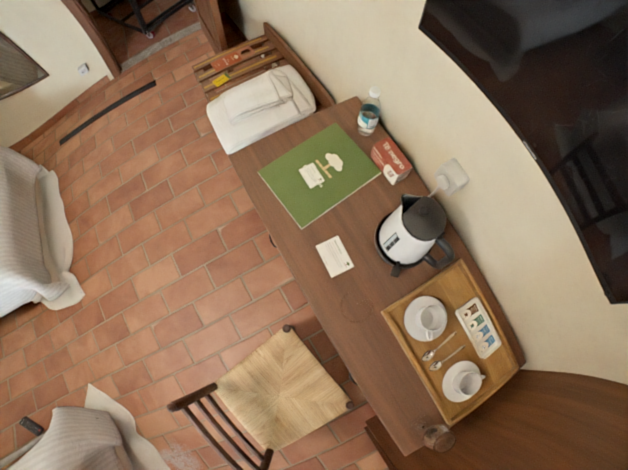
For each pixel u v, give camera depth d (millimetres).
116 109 2093
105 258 1766
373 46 931
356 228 1040
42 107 1876
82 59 1797
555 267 663
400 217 835
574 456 469
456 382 839
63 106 2026
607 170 368
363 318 961
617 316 497
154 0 2571
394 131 1122
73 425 1089
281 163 1093
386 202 1066
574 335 647
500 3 387
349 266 1005
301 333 1673
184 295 1718
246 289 1737
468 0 442
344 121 1153
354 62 1095
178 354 1623
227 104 1372
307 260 1010
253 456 1464
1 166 1380
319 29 1166
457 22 509
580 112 369
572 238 569
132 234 1812
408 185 1084
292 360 1215
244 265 1771
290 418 1147
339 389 1186
